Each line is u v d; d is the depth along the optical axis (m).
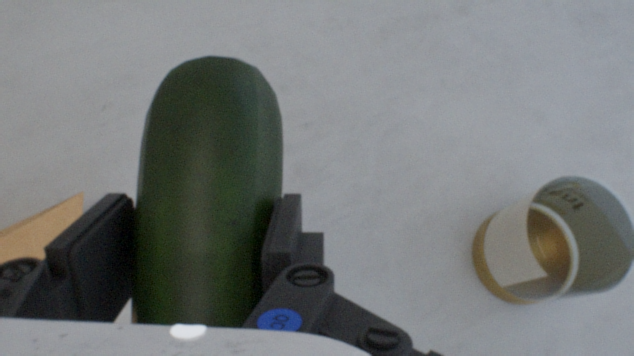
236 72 0.146
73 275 0.117
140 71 0.356
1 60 0.351
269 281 0.114
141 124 0.343
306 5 0.385
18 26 0.362
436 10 0.394
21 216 0.317
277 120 0.155
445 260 0.329
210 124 0.138
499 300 0.323
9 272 0.108
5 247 0.239
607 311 0.326
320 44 0.375
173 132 0.139
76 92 0.348
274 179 0.148
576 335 0.319
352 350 0.072
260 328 0.087
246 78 0.147
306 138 0.349
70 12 0.368
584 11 0.407
